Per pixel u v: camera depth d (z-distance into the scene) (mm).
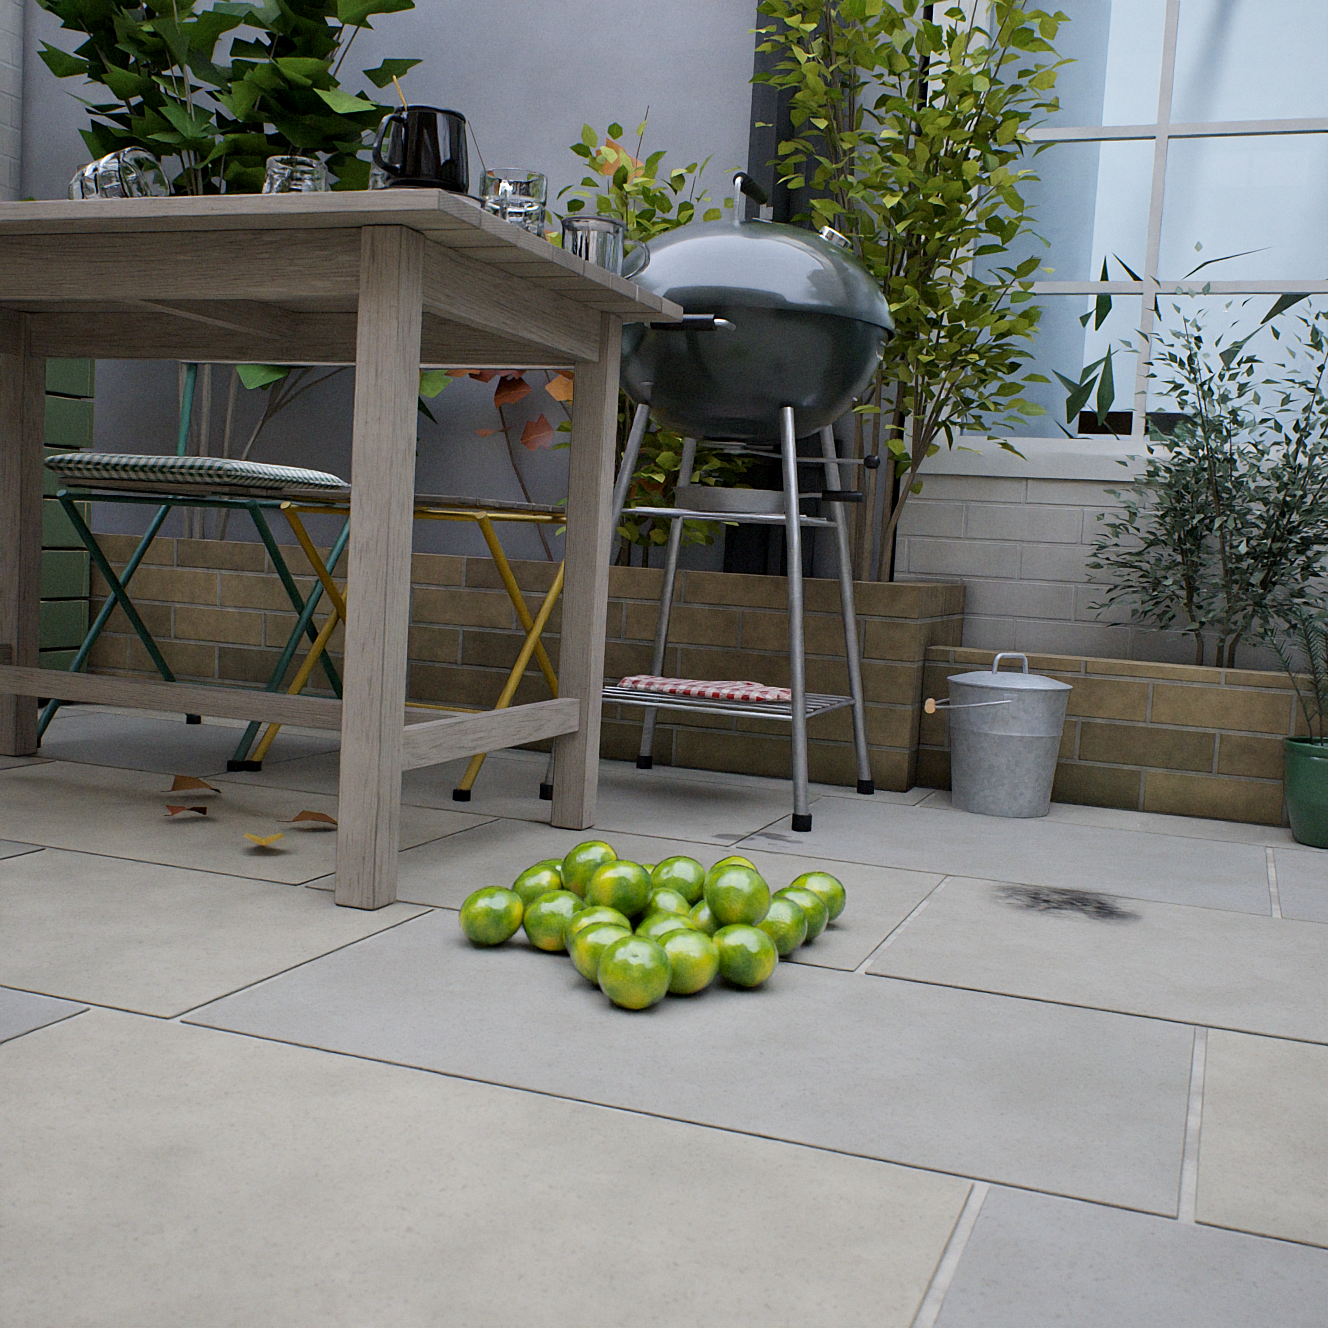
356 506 1594
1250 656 2882
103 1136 994
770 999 1384
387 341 1570
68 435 3102
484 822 2156
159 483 2490
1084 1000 1436
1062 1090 1188
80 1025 1206
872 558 3127
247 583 3099
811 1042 1269
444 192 1493
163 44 3207
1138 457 2927
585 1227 903
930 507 3079
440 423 3461
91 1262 827
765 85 3044
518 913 1495
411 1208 915
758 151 3057
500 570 2394
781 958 1526
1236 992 1494
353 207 1518
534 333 1887
